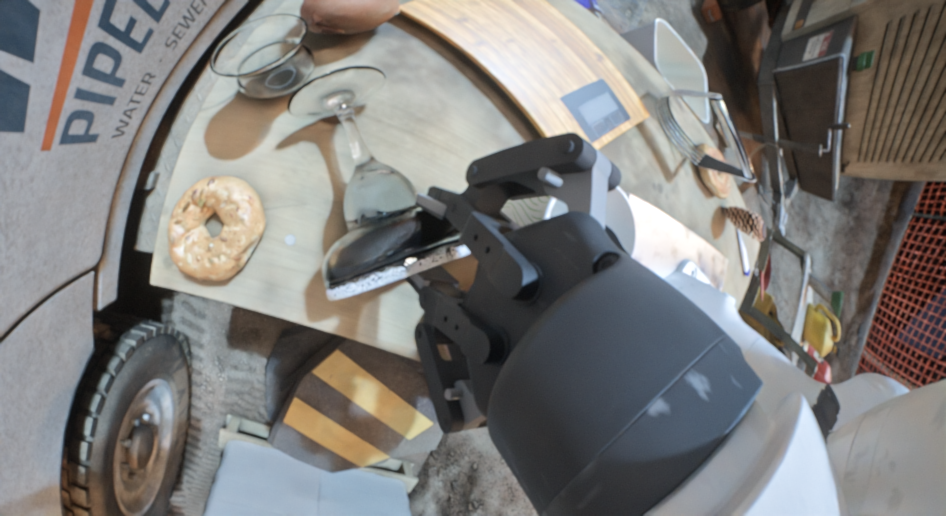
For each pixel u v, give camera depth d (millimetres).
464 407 141
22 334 133
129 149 203
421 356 156
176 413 958
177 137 321
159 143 492
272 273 230
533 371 63
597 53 99
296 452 992
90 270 303
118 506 560
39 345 188
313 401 888
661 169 201
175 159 354
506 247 88
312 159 181
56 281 187
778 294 1033
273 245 216
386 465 1507
